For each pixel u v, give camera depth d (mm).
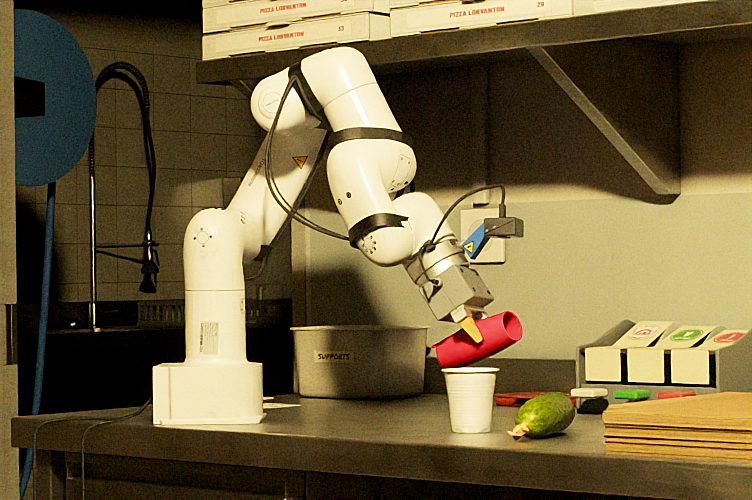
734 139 2691
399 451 2186
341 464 2245
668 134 2724
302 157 2606
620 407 2090
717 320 2709
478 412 2281
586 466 2015
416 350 2952
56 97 4343
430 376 3034
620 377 2536
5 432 3916
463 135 3013
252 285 7828
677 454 1950
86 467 2631
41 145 4308
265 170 2462
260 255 2613
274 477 2349
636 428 1989
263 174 2619
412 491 2518
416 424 2429
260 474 2365
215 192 7918
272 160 2615
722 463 1907
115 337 6571
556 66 2524
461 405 2282
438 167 3047
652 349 2507
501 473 2089
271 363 7757
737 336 2541
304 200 3243
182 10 7794
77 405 6471
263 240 2608
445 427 2376
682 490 1937
